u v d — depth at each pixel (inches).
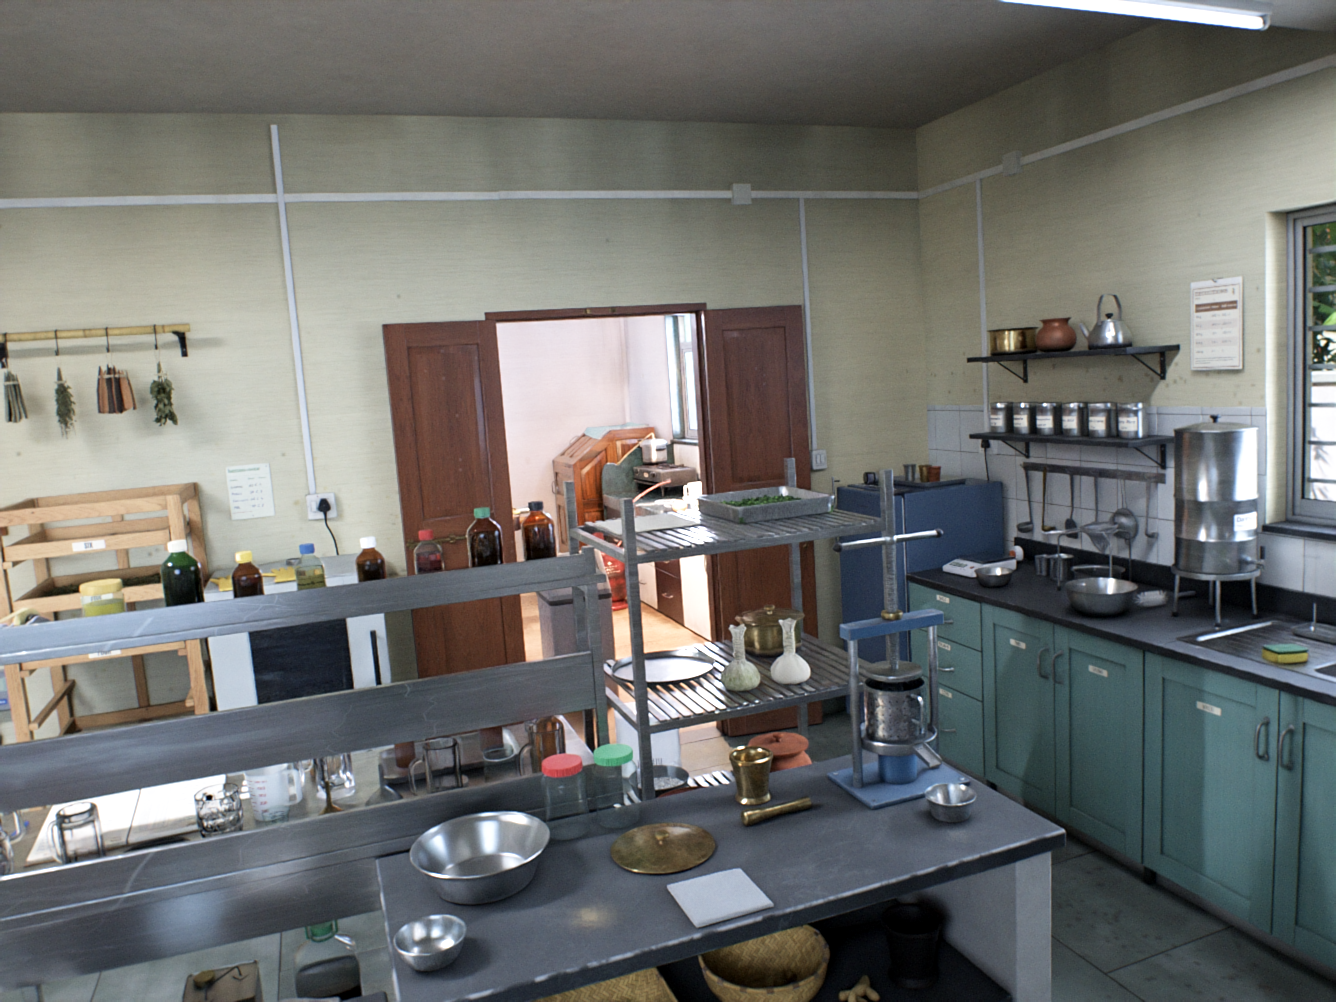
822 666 100.63
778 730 190.49
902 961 81.10
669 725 88.51
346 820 79.14
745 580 185.39
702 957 80.67
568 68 140.93
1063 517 165.27
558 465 364.28
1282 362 127.52
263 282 153.59
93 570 148.93
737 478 182.93
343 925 129.52
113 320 146.67
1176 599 129.82
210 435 153.02
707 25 127.21
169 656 153.90
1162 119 136.71
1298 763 102.30
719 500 108.57
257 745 77.00
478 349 164.13
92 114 142.95
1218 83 128.05
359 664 142.85
